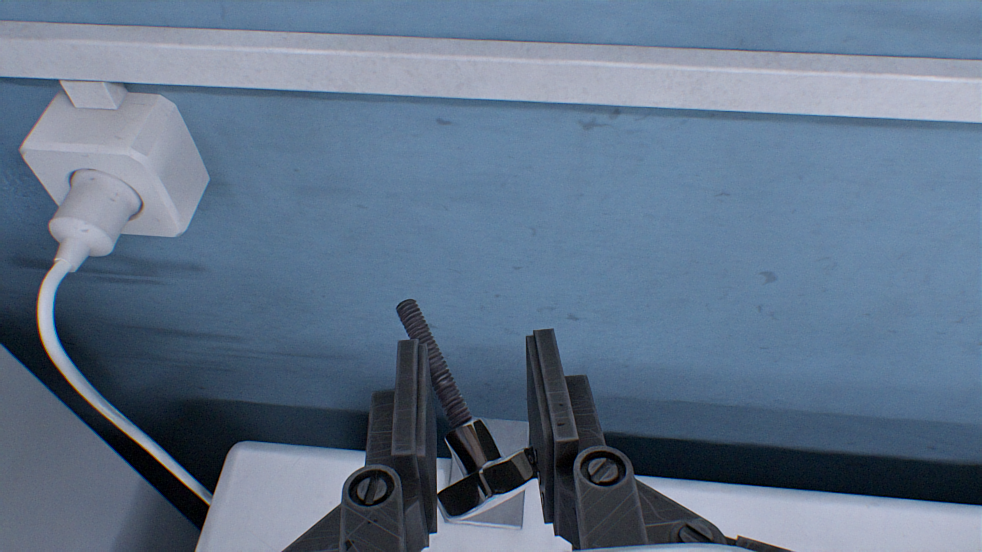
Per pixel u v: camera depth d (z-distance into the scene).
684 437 0.667
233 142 0.422
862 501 0.484
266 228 0.483
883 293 0.470
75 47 0.357
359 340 0.588
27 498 0.470
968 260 0.437
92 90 0.379
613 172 0.409
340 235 0.481
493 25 0.342
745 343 0.533
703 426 0.646
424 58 0.341
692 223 0.436
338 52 0.344
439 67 0.344
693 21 0.329
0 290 0.584
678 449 0.689
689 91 0.341
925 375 0.543
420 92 0.358
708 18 0.327
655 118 0.376
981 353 0.513
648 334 0.537
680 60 0.333
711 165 0.398
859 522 0.474
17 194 0.482
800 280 0.469
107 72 0.368
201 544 0.479
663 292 0.494
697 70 0.331
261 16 0.351
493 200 0.438
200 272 0.533
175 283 0.549
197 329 0.601
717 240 0.446
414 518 0.153
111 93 0.382
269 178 0.443
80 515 0.527
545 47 0.342
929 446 0.632
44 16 0.364
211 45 0.350
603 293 0.502
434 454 0.182
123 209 0.394
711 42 0.337
